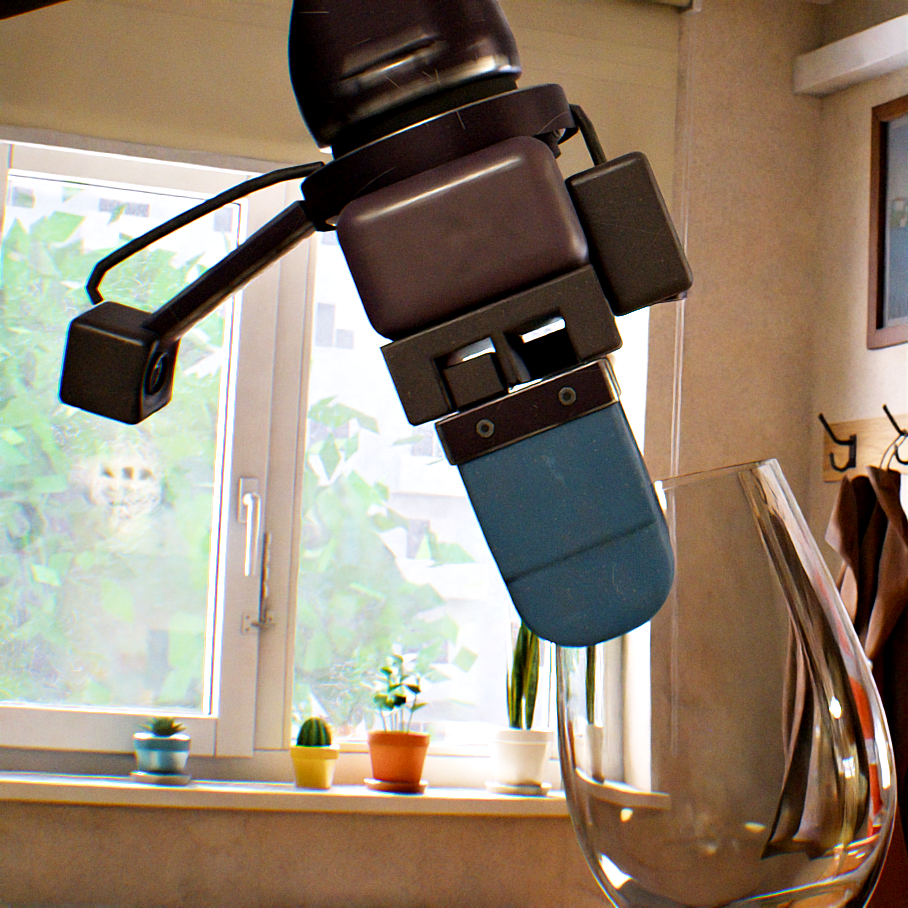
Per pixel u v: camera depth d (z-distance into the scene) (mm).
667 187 4173
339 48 575
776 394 4241
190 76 3778
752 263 4255
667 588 549
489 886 3846
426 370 545
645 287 581
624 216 582
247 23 3839
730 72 4289
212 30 3807
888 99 4166
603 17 4164
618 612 548
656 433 4116
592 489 547
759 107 4308
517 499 546
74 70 3685
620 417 549
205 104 3784
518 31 4078
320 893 3705
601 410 548
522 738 3917
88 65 3697
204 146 3774
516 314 547
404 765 3813
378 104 569
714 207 4234
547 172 551
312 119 581
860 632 3786
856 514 3878
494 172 548
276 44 3858
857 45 4157
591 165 4107
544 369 596
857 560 3824
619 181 582
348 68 574
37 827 3501
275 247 595
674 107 4202
